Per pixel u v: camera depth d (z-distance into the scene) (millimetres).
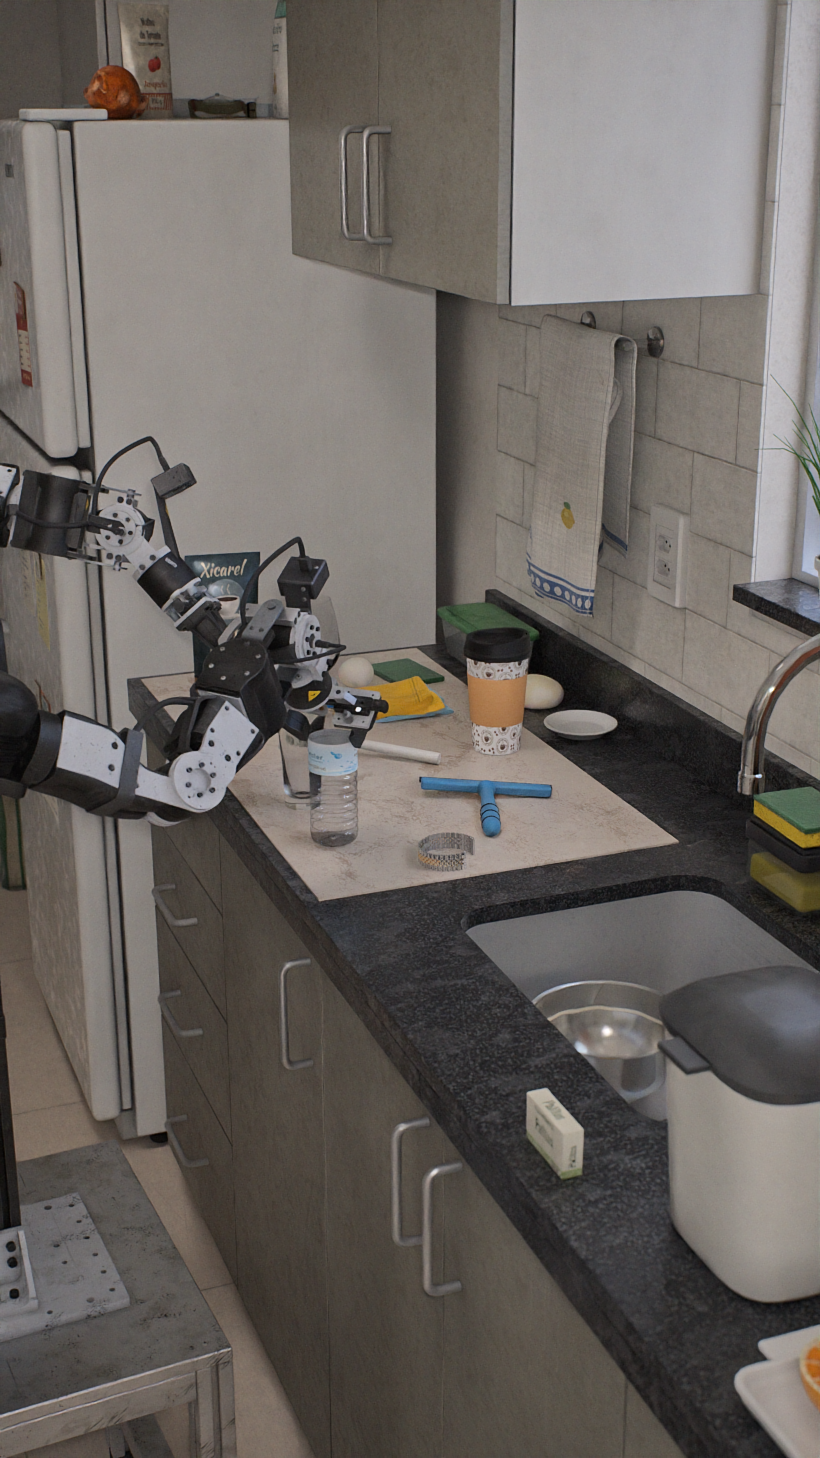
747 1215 1255
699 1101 1279
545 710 2528
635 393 2337
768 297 2019
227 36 3246
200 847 2455
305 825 2120
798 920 1878
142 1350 1890
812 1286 1281
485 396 2805
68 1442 2438
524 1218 1428
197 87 3254
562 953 1970
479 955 1803
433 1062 1603
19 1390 1833
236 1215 2527
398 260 2179
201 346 2698
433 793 2217
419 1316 1793
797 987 1316
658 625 2355
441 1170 1613
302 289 2726
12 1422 1806
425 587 2955
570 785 2241
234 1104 2453
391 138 2151
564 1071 1587
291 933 2068
